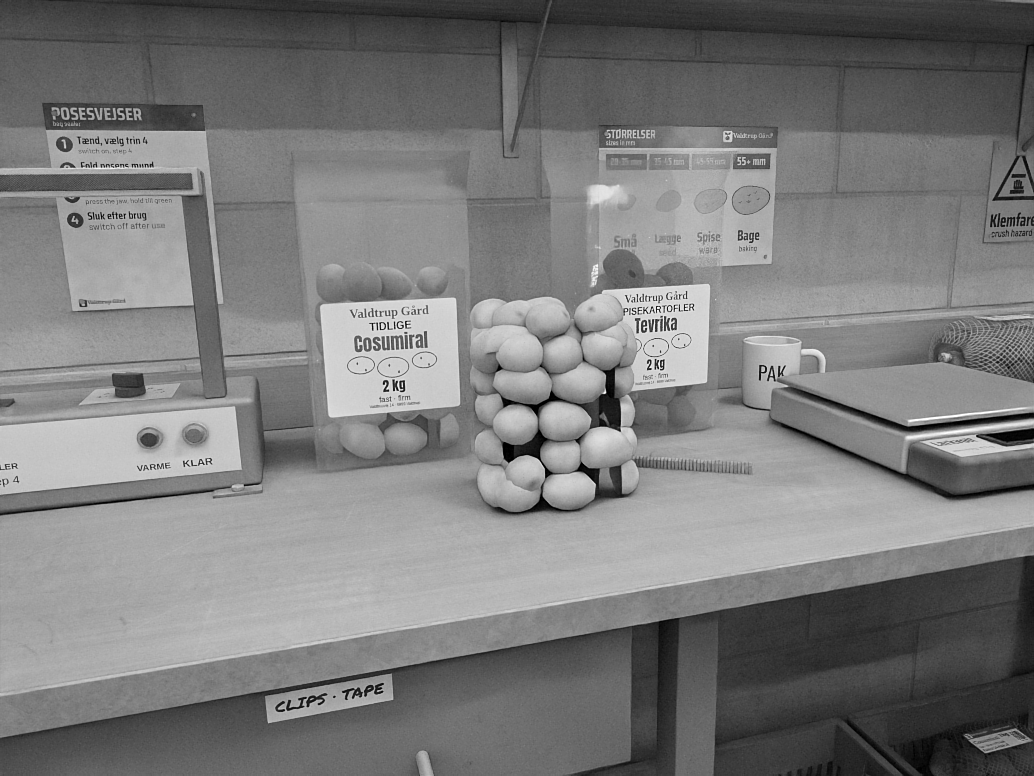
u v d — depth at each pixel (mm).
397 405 907
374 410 901
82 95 962
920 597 1520
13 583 651
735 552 680
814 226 1287
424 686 603
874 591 1484
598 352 744
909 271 1358
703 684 700
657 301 973
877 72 1262
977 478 778
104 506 820
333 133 1052
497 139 1114
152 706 531
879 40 1251
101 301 1012
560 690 638
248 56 1005
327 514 785
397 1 966
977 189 1363
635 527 738
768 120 1226
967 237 1378
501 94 1101
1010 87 1339
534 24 1096
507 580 638
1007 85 1336
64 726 533
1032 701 1486
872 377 1039
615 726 661
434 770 621
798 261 1292
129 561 688
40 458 796
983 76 1319
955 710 1436
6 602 619
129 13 959
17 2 925
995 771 1275
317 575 654
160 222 1013
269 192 1045
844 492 815
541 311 732
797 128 1242
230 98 1009
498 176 1125
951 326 1272
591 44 1124
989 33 1227
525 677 627
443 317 901
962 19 1127
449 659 604
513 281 1163
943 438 835
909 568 696
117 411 810
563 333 747
